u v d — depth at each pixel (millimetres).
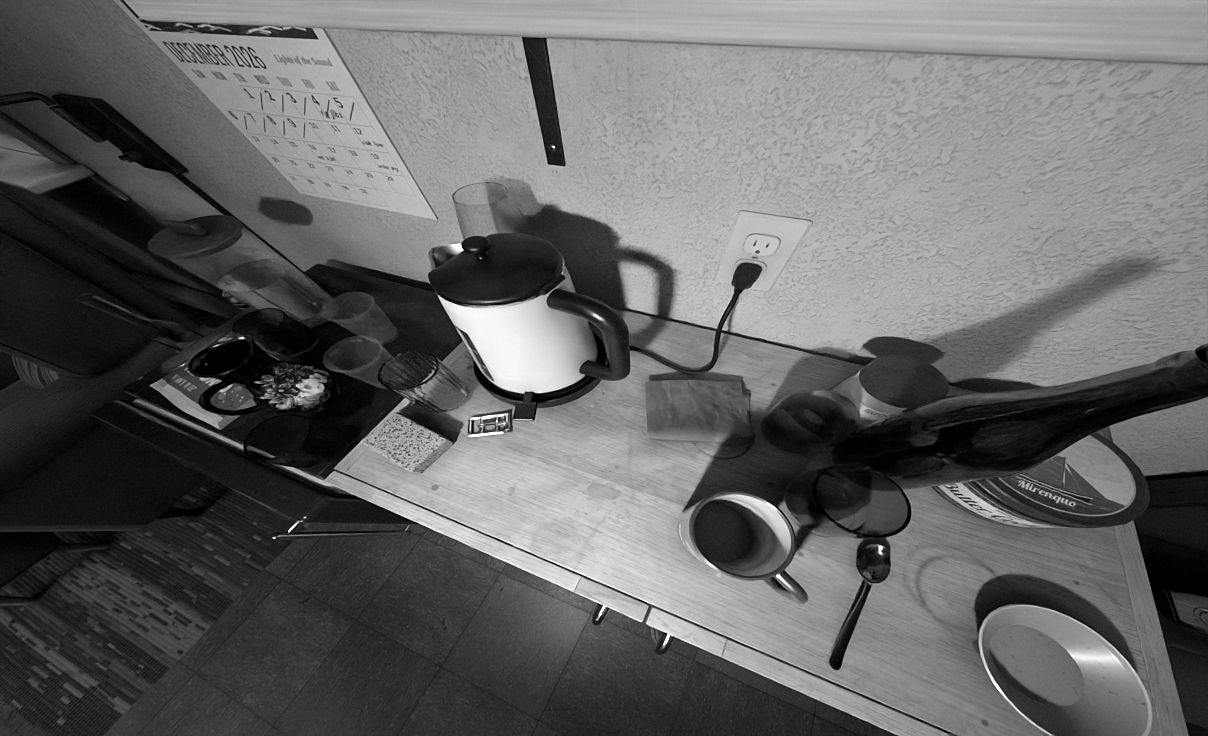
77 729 930
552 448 429
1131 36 87
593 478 406
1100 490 316
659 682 937
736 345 510
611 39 124
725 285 451
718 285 455
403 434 422
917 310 384
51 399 824
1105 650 286
